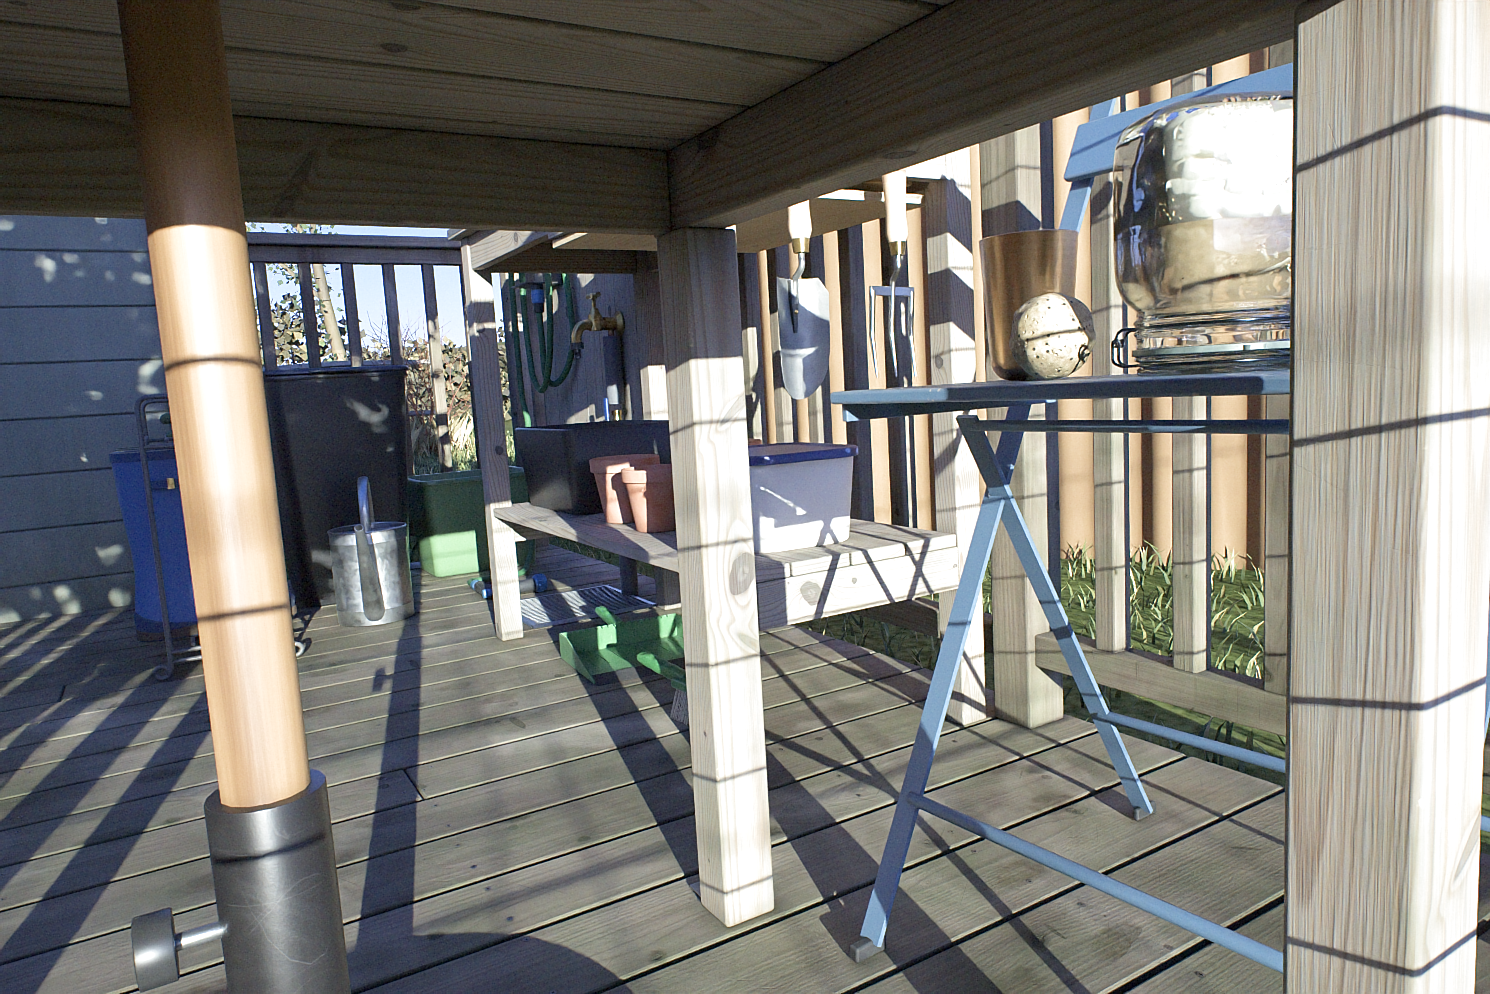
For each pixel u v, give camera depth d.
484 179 0.758
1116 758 1.032
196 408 0.404
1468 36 0.343
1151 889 0.922
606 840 1.091
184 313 0.399
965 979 0.802
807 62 0.631
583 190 0.801
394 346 2.933
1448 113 0.340
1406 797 0.372
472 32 0.543
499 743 1.411
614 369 2.274
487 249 1.801
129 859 1.108
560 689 1.651
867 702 1.495
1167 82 2.428
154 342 2.596
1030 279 0.751
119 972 0.882
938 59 0.550
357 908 0.970
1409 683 0.367
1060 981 0.792
